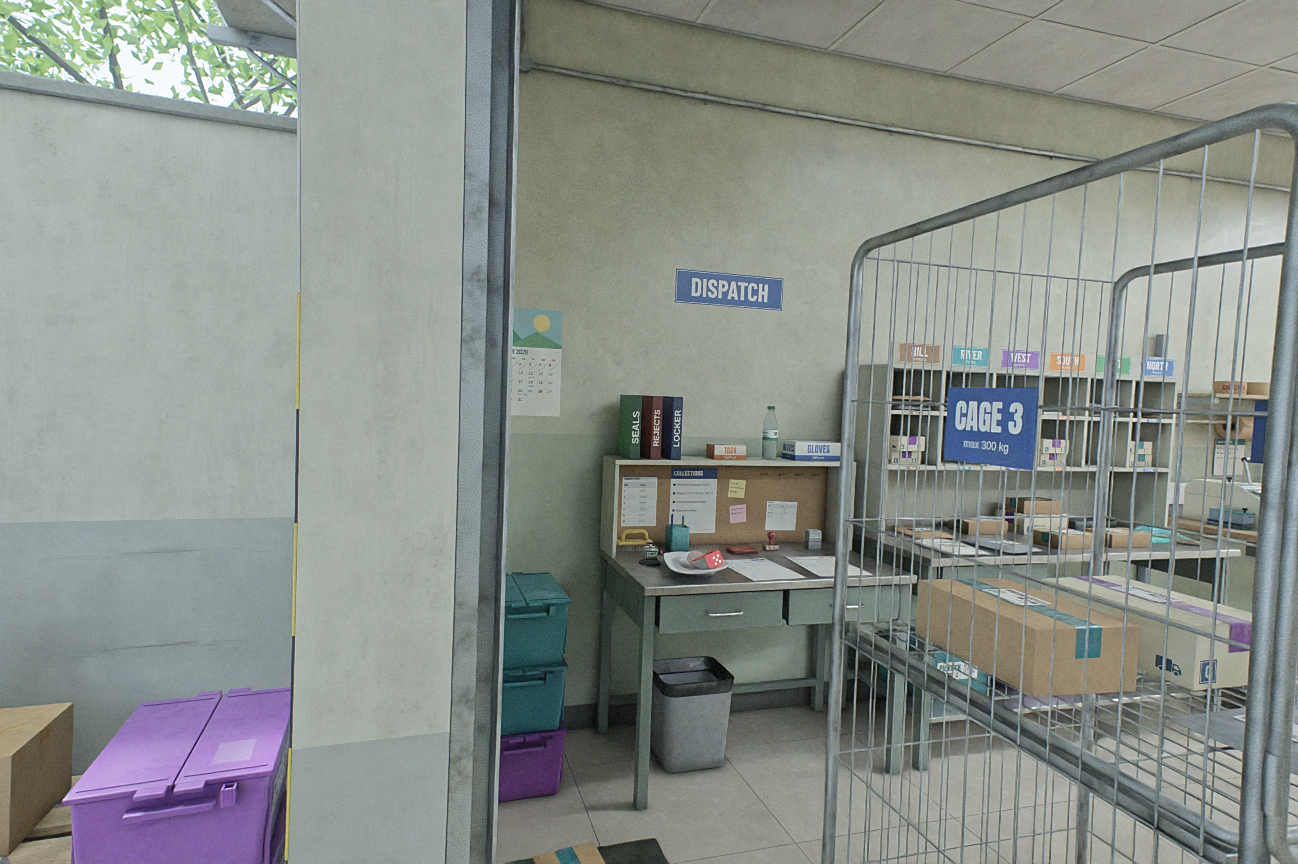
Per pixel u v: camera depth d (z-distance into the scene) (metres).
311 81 0.920
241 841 1.322
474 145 0.987
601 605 2.912
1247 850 0.775
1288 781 0.736
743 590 2.441
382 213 0.953
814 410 3.207
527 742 2.424
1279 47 3.020
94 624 2.434
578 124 2.812
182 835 1.289
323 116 0.926
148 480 2.452
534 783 2.451
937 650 1.367
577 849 1.926
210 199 2.456
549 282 2.815
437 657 1.010
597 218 2.857
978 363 3.055
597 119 2.833
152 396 2.441
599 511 2.934
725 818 2.383
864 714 3.214
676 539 2.872
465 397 1.003
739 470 3.080
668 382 2.990
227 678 2.562
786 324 3.138
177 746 1.396
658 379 2.976
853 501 3.040
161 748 1.388
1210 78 3.292
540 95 2.762
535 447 2.838
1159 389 3.463
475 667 1.031
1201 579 3.257
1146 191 3.697
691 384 3.021
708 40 2.951
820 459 3.026
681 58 2.921
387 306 0.962
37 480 2.363
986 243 3.428
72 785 2.221
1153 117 3.678
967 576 2.741
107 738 2.467
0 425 2.326
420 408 0.982
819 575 2.581
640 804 2.407
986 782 2.691
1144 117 3.661
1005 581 1.453
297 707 0.959
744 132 3.023
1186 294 3.823
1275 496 0.753
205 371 2.482
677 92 2.902
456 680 1.024
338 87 0.929
